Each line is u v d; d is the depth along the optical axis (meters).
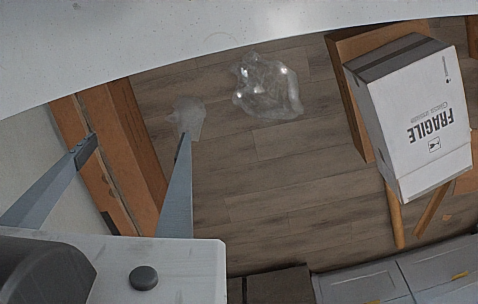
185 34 0.556
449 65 0.991
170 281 0.065
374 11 0.536
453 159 1.174
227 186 1.798
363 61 1.203
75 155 0.169
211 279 0.066
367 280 1.889
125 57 0.572
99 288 0.062
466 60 1.456
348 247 2.043
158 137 1.653
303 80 1.525
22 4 0.506
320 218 1.918
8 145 1.033
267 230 1.951
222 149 1.691
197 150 1.692
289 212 1.890
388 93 1.044
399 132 1.114
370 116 1.216
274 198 1.841
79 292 0.056
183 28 0.551
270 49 1.454
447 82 1.022
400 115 1.082
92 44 0.556
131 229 1.600
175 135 1.650
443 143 1.138
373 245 2.045
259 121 1.622
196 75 1.507
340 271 2.119
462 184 1.825
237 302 1.833
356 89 1.235
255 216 1.899
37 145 1.215
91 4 0.520
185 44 0.565
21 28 0.529
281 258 2.068
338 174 1.775
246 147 1.688
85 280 0.059
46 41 0.546
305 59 1.477
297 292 1.801
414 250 2.080
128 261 0.069
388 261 1.960
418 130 1.112
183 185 0.144
